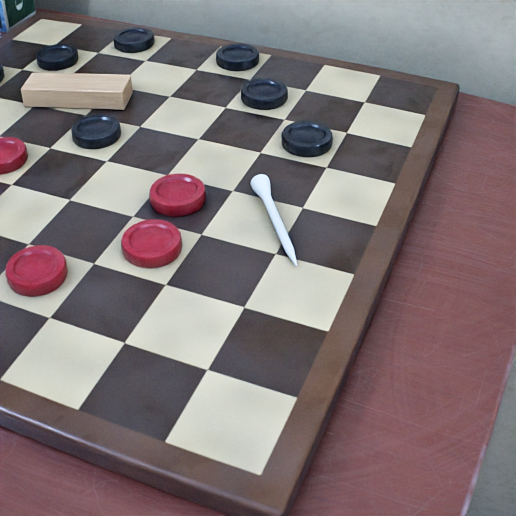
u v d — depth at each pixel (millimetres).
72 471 327
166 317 376
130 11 687
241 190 454
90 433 324
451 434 342
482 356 377
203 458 315
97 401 337
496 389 361
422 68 599
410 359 376
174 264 406
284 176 465
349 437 342
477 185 486
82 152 486
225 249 414
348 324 373
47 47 586
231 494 302
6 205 445
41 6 728
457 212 464
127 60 582
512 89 576
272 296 387
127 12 689
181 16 667
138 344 363
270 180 462
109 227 429
